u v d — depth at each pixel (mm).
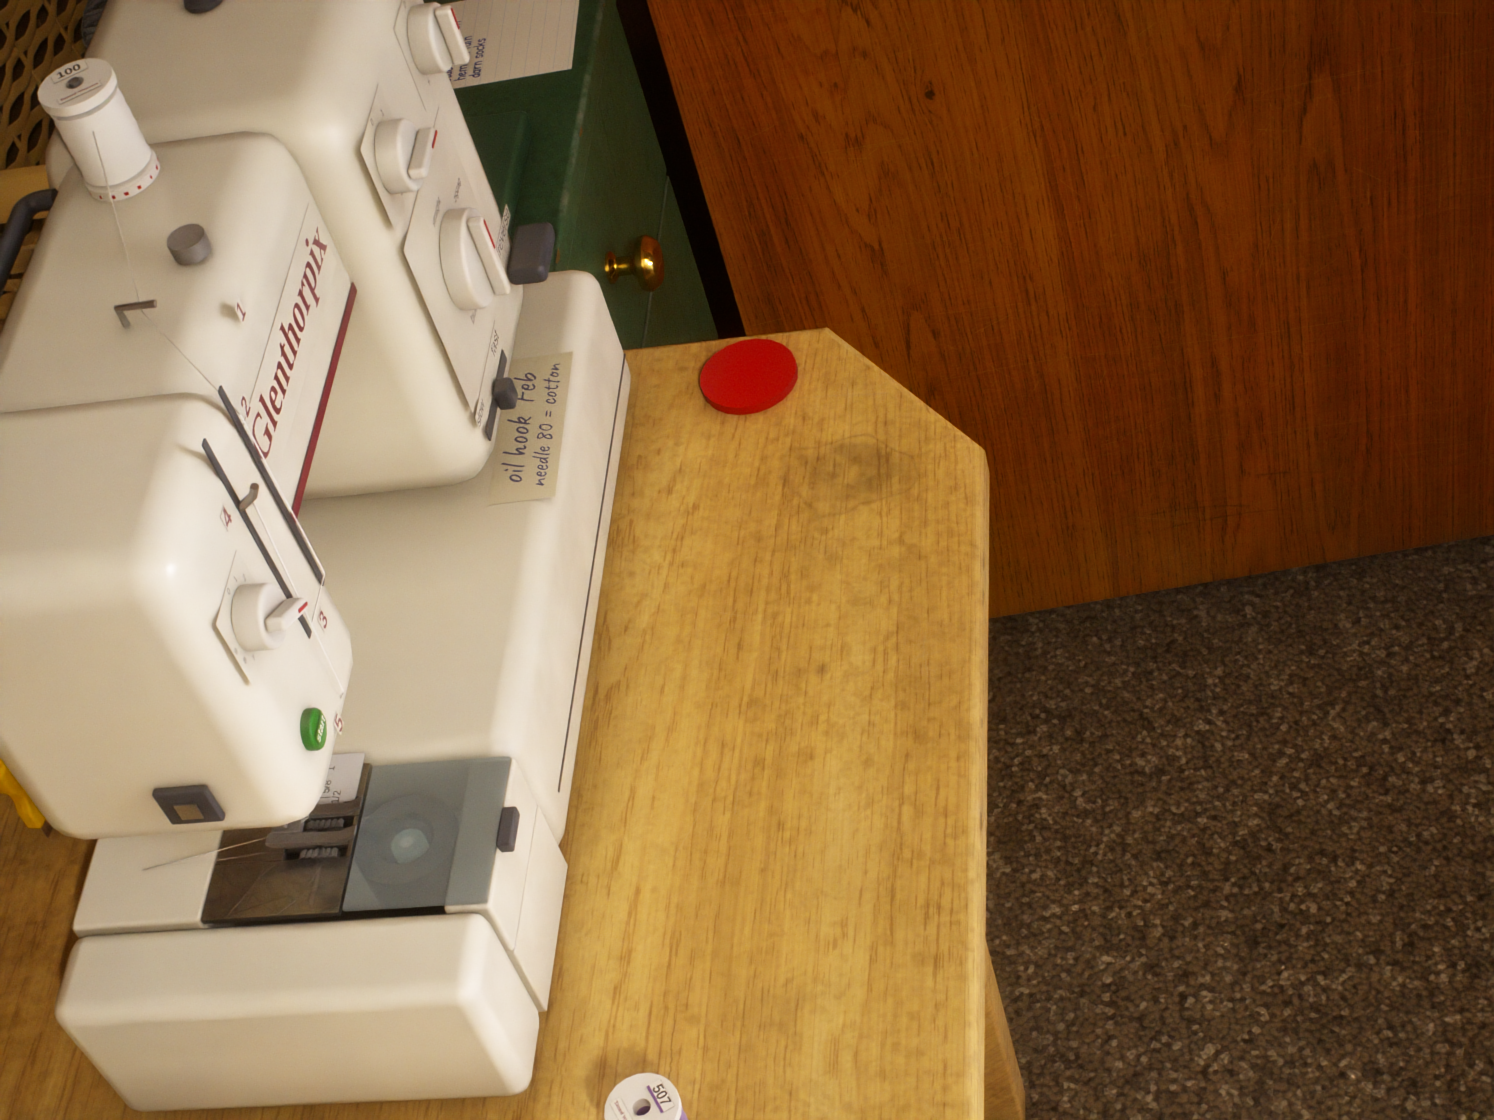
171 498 745
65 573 734
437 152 973
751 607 1062
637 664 1055
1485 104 1606
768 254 1682
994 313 1732
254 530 786
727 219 1657
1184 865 1802
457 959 865
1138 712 1905
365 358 955
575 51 1407
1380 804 1801
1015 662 1965
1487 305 1743
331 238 907
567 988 950
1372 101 1601
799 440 1125
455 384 980
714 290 1897
